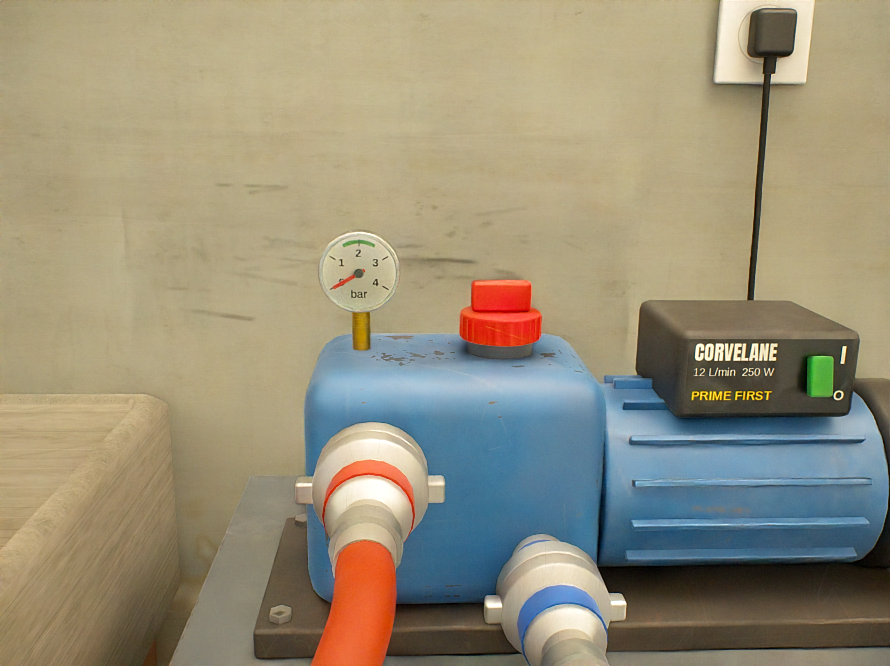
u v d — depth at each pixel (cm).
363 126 76.8
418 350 53.9
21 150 75.8
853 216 81.3
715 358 49.7
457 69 76.1
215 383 82.0
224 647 51.5
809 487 51.2
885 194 80.9
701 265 81.6
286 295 80.2
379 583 32.5
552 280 81.2
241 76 75.3
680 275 81.8
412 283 80.6
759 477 51.1
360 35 74.9
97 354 80.7
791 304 57.1
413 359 51.8
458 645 50.7
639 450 51.2
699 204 80.2
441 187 78.5
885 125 79.3
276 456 84.1
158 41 74.2
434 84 76.3
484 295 52.7
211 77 75.1
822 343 49.8
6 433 77.5
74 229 77.7
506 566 46.6
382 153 77.5
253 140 76.6
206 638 52.3
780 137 79.1
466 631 50.5
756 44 73.2
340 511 39.4
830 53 77.4
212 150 76.7
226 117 76.0
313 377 51.1
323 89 75.9
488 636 50.6
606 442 51.3
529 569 44.5
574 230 80.2
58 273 78.6
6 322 79.5
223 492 84.8
